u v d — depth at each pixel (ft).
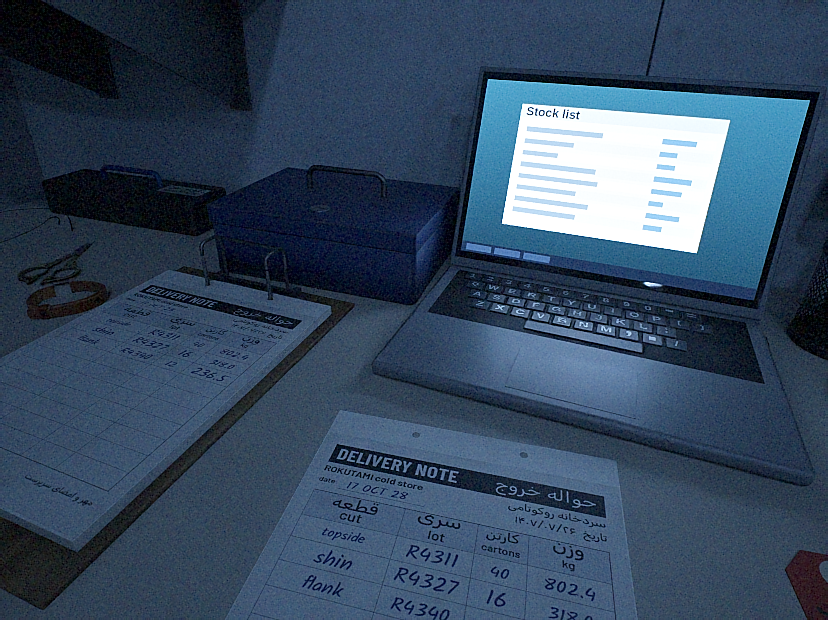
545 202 1.924
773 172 1.674
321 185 2.215
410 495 1.147
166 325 1.643
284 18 2.261
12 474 1.114
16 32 2.235
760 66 1.814
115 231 2.445
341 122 2.391
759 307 1.744
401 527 1.075
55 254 2.205
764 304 1.739
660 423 1.295
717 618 0.929
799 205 1.963
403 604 0.935
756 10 1.750
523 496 1.152
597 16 1.900
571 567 1.006
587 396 1.379
